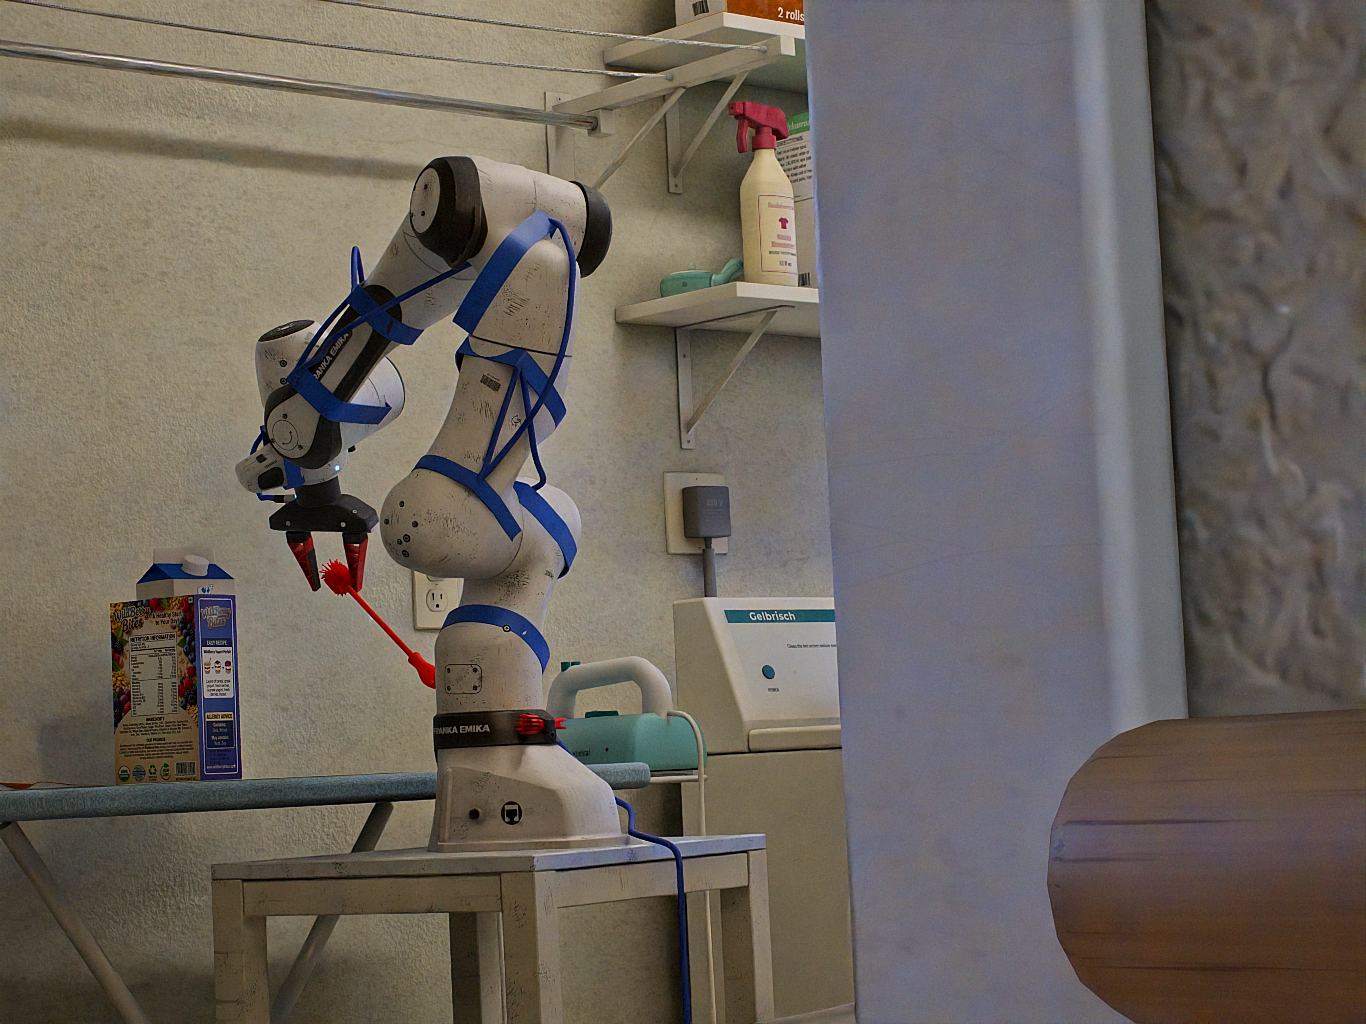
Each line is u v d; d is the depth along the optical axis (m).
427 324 3.375
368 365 3.371
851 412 0.466
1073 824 0.366
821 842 3.869
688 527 4.243
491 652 3.136
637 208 4.261
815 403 4.451
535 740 3.130
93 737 3.622
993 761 0.442
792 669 4.081
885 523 0.460
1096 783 0.368
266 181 3.858
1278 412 0.424
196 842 3.701
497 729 3.122
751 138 4.150
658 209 4.286
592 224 3.226
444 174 3.163
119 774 3.364
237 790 3.172
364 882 2.983
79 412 3.651
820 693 4.093
